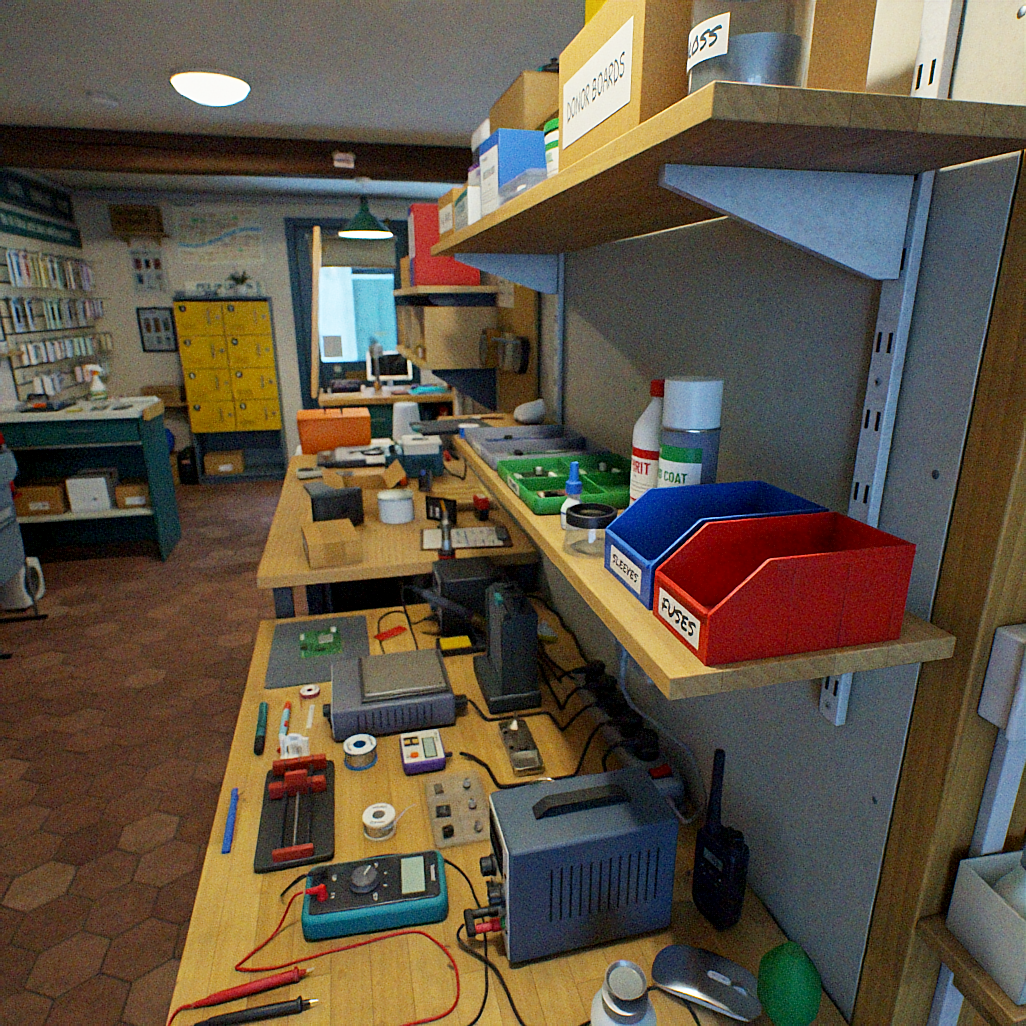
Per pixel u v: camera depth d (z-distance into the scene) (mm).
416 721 1140
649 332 1010
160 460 4196
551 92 1372
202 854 1932
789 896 773
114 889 1821
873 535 521
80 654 3040
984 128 396
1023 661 487
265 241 5751
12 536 3118
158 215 5389
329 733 1146
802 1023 608
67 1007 1513
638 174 511
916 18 522
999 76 462
